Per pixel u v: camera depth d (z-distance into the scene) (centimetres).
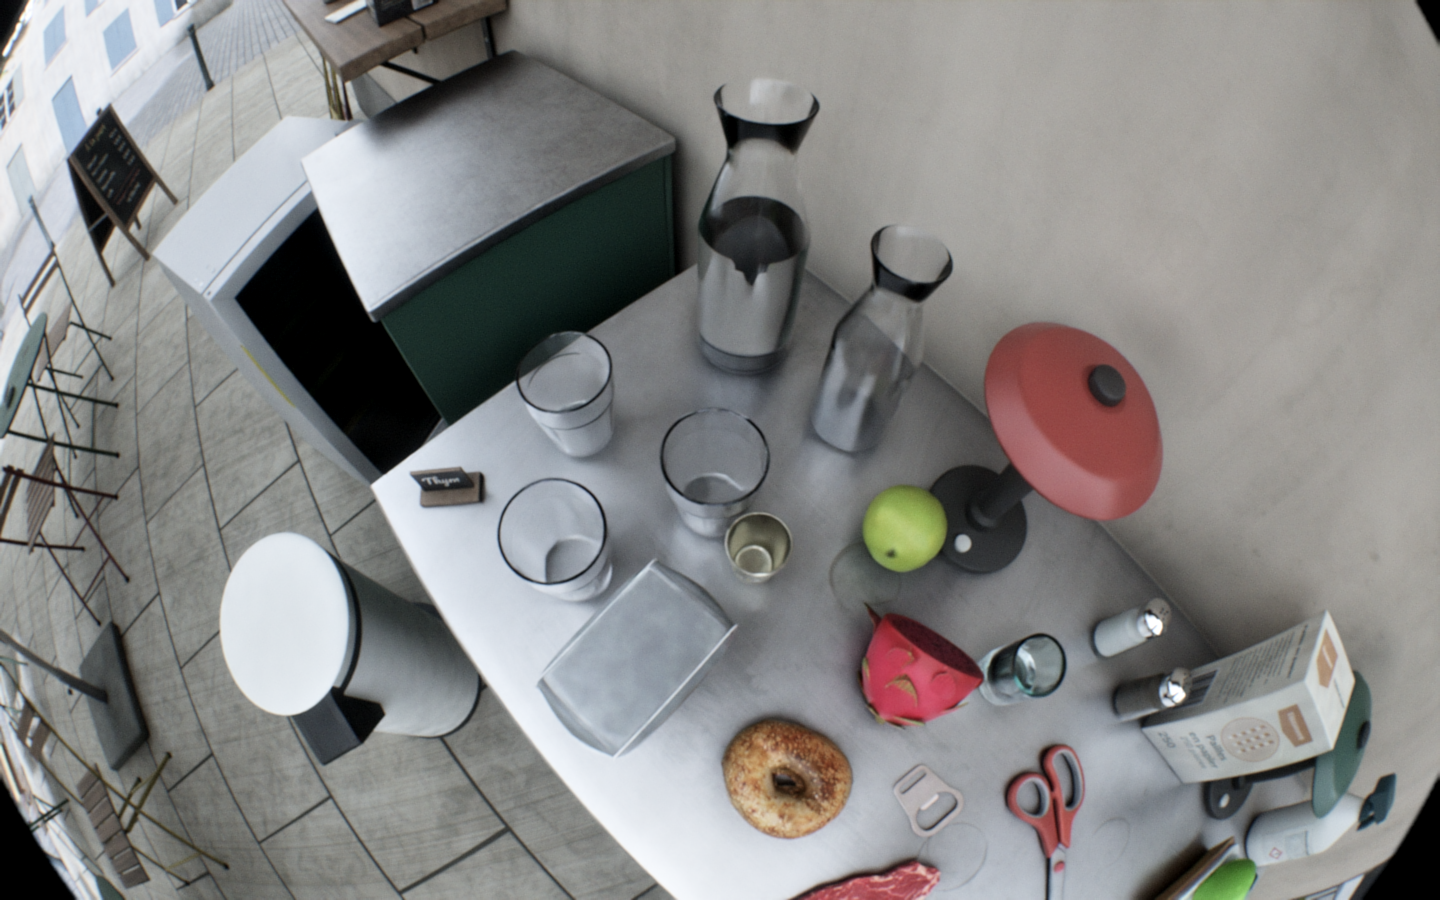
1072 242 36.0
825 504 49.0
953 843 33.5
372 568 130.6
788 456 51.2
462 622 42.3
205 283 69.1
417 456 49.9
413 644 89.2
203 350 166.4
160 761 83.2
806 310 60.1
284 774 96.4
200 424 149.2
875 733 38.9
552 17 68.9
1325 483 23.8
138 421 147.4
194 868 64.0
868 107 43.3
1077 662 41.1
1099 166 30.6
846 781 34.6
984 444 52.4
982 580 45.4
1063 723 38.3
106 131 140.3
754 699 40.4
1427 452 12.2
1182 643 40.9
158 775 72.4
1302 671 19.6
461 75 74.1
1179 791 32.5
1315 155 15.6
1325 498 24.0
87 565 110.8
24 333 179.5
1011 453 30.6
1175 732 32.7
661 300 60.2
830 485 49.9
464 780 105.4
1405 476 15.1
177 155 269.0
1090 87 27.5
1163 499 40.0
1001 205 39.4
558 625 42.8
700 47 53.1
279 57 345.9
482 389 69.6
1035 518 48.4
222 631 63.8
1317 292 20.0
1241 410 29.6
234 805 85.8
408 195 57.7
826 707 40.1
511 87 70.7
